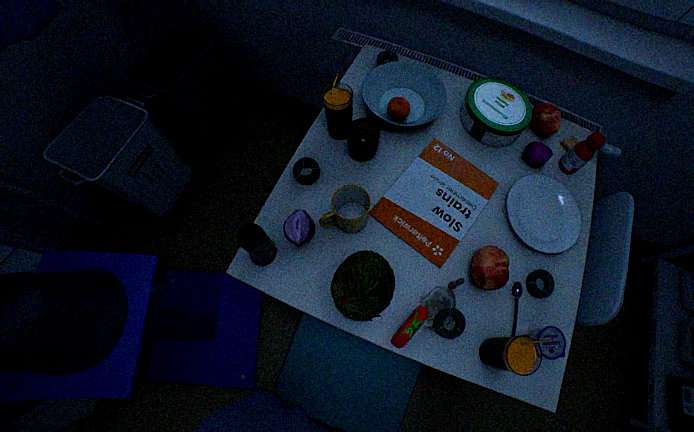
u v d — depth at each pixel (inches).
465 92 36.39
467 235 29.65
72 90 45.26
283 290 27.08
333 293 24.32
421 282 27.83
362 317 23.84
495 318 26.77
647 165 41.93
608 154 39.69
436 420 47.72
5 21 25.86
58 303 21.12
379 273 23.76
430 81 34.60
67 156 45.06
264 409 28.50
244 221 59.65
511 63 38.61
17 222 39.01
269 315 53.32
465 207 30.56
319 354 35.34
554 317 26.87
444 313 25.93
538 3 32.40
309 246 28.68
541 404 23.99
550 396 24.24
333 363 35.02
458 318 25.77
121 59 50.65
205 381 47.99
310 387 33.86
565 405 48.77
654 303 52.06
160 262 55.73
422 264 28.45
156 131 48.19
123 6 47.35
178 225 58.70
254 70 62.52
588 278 29.54
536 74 38.29
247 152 65.43
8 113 39.59
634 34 31.39
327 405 33.18
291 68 57.69
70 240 44.55
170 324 37.70
